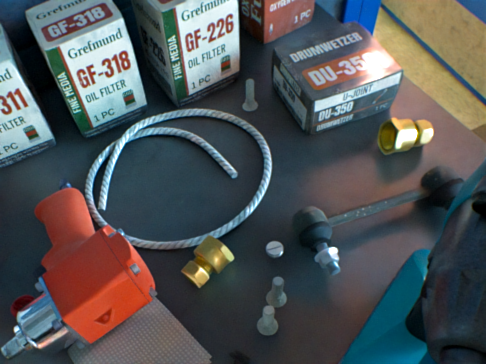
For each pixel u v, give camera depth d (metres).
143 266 0.362
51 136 0.511
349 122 0.470
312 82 0.442
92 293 0.336
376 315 0.276
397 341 0.257
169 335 0.376
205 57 0.483
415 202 0.410
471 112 1.574
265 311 0.343
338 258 0.372
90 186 0.475
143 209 0.457
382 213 0.410
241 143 0.481
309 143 0.466
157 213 0.451
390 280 0.376
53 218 0.419
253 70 0.537
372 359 0.259
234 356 0.346
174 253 0.424
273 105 0.502
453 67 1.647
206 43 0.470
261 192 0.434
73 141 0.524
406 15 1.791
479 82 1.556
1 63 0.423
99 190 0.479
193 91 0.512
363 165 0.440
